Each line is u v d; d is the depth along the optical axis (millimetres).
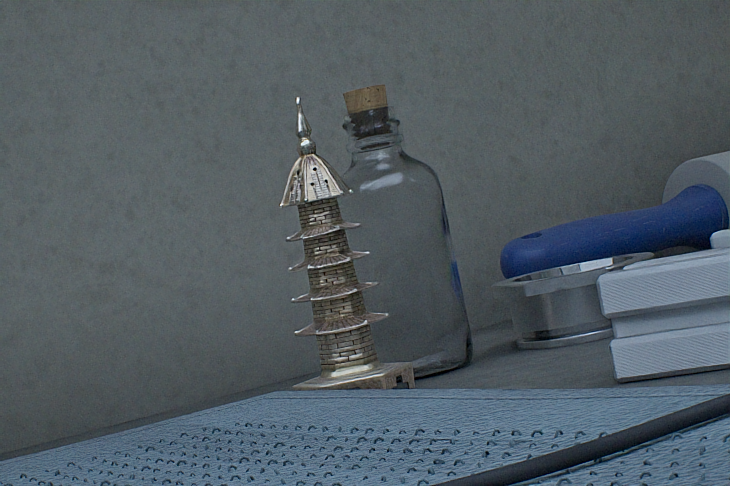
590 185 769
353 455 372
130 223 646
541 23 763
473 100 738
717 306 448
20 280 620
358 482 336
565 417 352
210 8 673
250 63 681
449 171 728
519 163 748
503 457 327
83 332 631
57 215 630
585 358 536
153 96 656
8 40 626
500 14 751
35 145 628
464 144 733
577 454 298
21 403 615
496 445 343
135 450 452
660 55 800
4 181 620
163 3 662
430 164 723
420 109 723
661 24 803
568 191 762
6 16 626
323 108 697
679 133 802
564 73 767
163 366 648
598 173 772
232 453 415
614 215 705
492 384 520
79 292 632
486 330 702
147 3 658
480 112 740
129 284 643
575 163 766
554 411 363
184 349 653
